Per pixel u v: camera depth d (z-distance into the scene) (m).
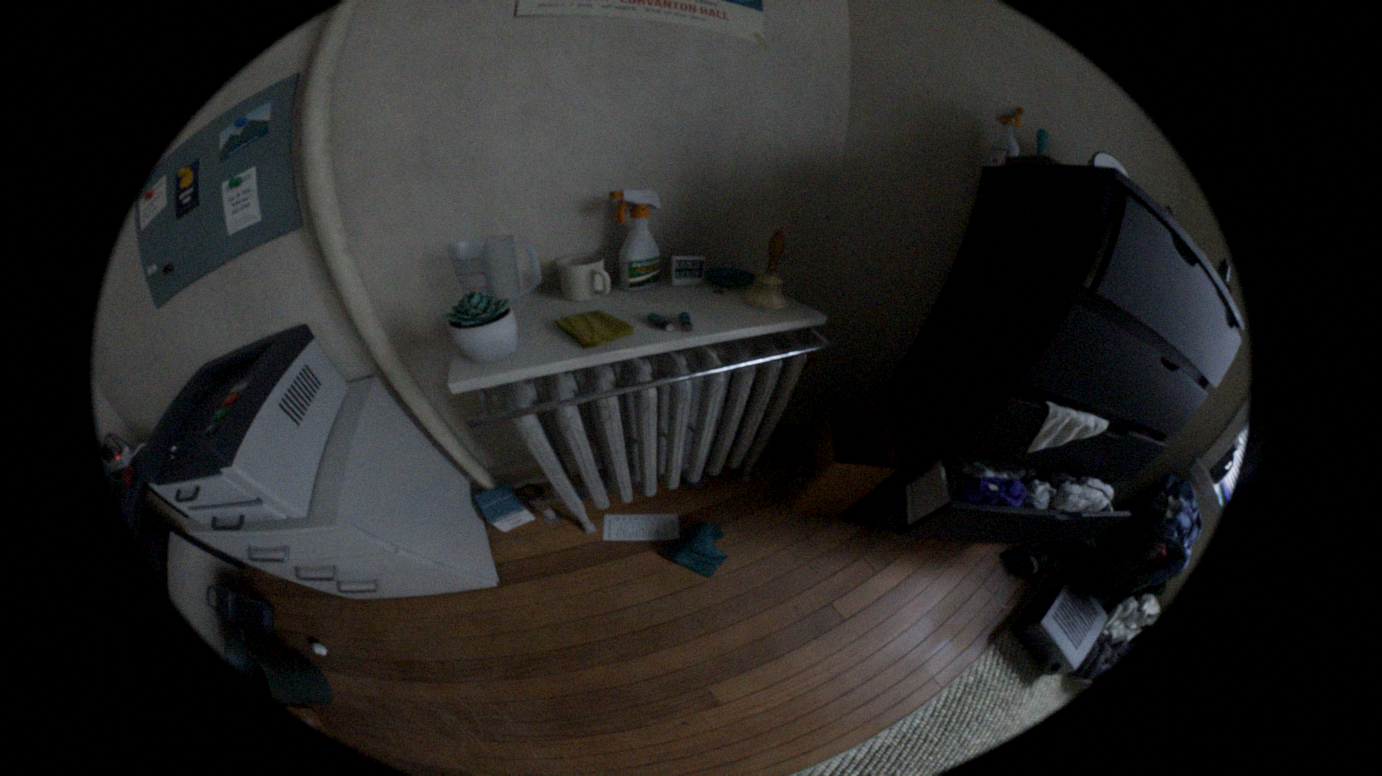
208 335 0.243
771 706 0.344
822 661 0.456
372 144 0.252
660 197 0.536
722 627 0.581
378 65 0.130
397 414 0.563
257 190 0.170
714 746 0.226
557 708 0.325
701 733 0.274
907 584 0.628
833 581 0.680
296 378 0.309
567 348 0.404
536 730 0.239
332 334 0.432
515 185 0.421
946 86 0.301
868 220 0.680
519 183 0.421
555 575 0.698
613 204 0.514
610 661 0.482
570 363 0.384
